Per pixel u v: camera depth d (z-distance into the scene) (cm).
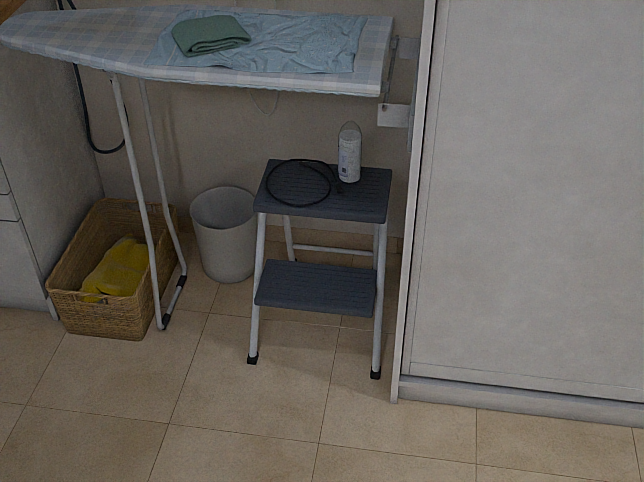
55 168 214.0
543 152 145.1
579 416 196.4
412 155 148.1
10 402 203.4
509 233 159.5
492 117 141.7
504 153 146.6
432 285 173.1
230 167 233.9
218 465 188.5
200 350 216.5
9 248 204.2
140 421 198.5
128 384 207.6
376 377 207.1
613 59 130.5
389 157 222.1
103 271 222.9
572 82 134.6
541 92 136.8
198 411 200.7
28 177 199.8
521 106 139.3
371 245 246.0
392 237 242.3
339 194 192.6
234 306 229.4
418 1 189.4
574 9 125.8
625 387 185.7
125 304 206.8
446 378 193.9
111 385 207.4
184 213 249.8
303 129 220.3
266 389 205.9
